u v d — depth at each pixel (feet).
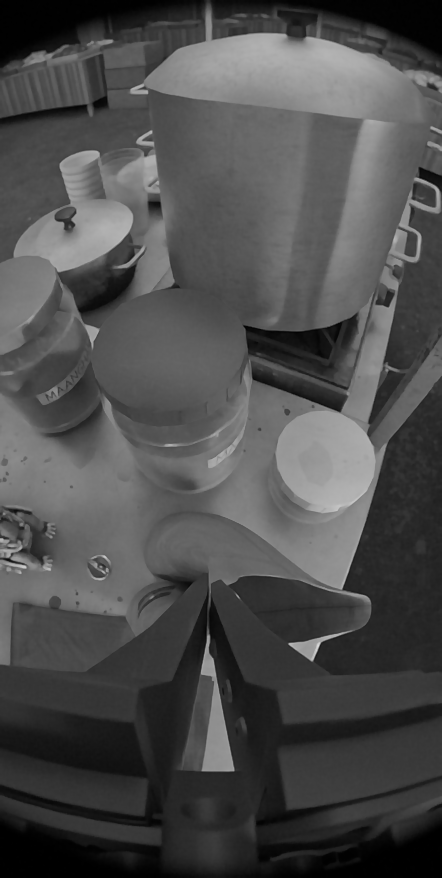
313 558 1.155
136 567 1.148
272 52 0.544
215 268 1.093
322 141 0.635
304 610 0.995
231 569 0.439
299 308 1.159
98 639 1.045
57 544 1.172
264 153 0.689
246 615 0.293
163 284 1.541
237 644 0.248
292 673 0.211
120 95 8.714
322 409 1.359
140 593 1.003
